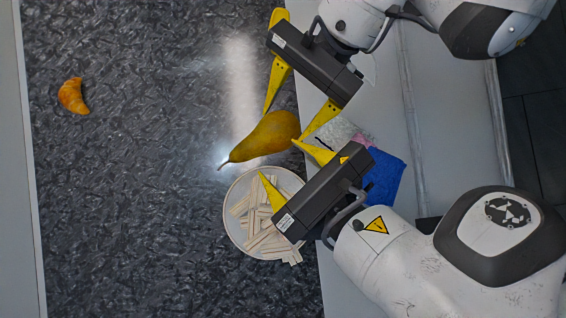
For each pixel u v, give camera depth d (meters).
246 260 0.785
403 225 0.302
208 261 0.785
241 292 0.782
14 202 0.749
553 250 0.237
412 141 0.781
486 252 0.241
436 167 0.796
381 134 0.799
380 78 0.805
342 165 0.309
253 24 0.809
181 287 0.783
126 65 0.805
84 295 0.782
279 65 0.445
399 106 0.802
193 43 0.807
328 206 0.315
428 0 0.342
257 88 0.802
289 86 0.802
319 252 0.788
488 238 0.247
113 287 0.783
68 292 0.782
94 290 0.783
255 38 0.807
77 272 0.784
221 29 0.808
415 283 0.255
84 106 0.787
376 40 0.355
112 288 0.783
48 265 0.785
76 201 0.791
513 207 0.259
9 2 0.807
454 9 0.313
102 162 0.795
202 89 0.802
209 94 0.802
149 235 0.788
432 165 0.796
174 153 0.796
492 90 0.784
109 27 0.809
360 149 0.311
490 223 0.254
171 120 0.799
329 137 0.768
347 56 0.394
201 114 0.800
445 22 0.328
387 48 0.808
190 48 0.806
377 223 0.303
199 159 0.795
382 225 0.300
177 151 0.796
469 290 0.238
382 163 0.763
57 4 0.811
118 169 0.794
